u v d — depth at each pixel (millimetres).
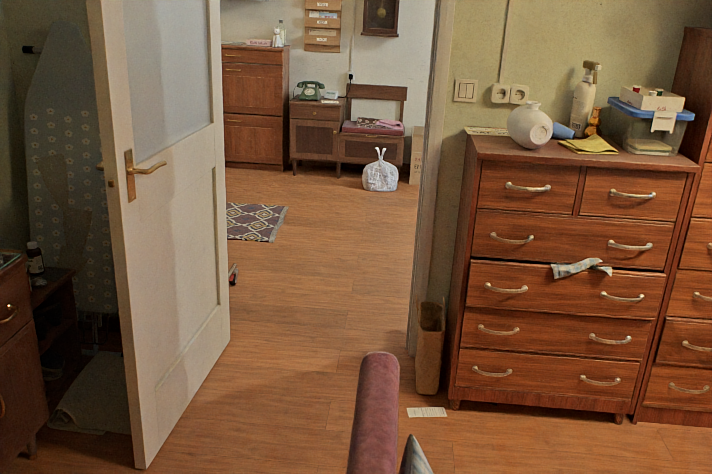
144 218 1966
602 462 2317
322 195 5017
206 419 2437
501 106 2479
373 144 5293
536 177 2156
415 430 2434
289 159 5797
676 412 2517
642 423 2539
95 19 1628
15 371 1947
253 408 2512
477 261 2256
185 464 2209
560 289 2267
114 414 2417
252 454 2271
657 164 2078
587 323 2334
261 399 2568
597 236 2216
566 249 2242
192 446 2295
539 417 2544
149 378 2117
